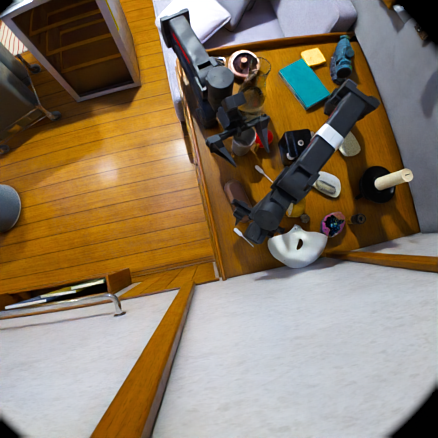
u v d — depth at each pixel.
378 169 0.833
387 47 0.751
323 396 0.180
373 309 0.320
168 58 1.241
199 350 0.324
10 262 1.621
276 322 0.365
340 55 0.847
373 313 0.308
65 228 1.636
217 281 0.825
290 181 0.540
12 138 1.706
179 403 0.214
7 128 1.503
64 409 0.224
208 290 0.709
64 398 0.247
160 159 1.667
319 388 0.192
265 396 0.199
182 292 0.653
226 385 0.229
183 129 1.526
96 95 1.687
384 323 0.272
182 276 1.118
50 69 1.327
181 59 0.741
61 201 1.653
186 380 0.253
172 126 1.687
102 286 1.256
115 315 0.610
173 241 1.615
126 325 0.513
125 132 1.690
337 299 0.399
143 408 0.184
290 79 0.882
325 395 0.181
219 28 1.149
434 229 0.748
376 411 0.145
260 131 0.618
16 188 1.669
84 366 0.331
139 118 1.697
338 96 0.547
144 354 0.295
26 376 0.314
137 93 1.716
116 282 1.068
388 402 0.149
